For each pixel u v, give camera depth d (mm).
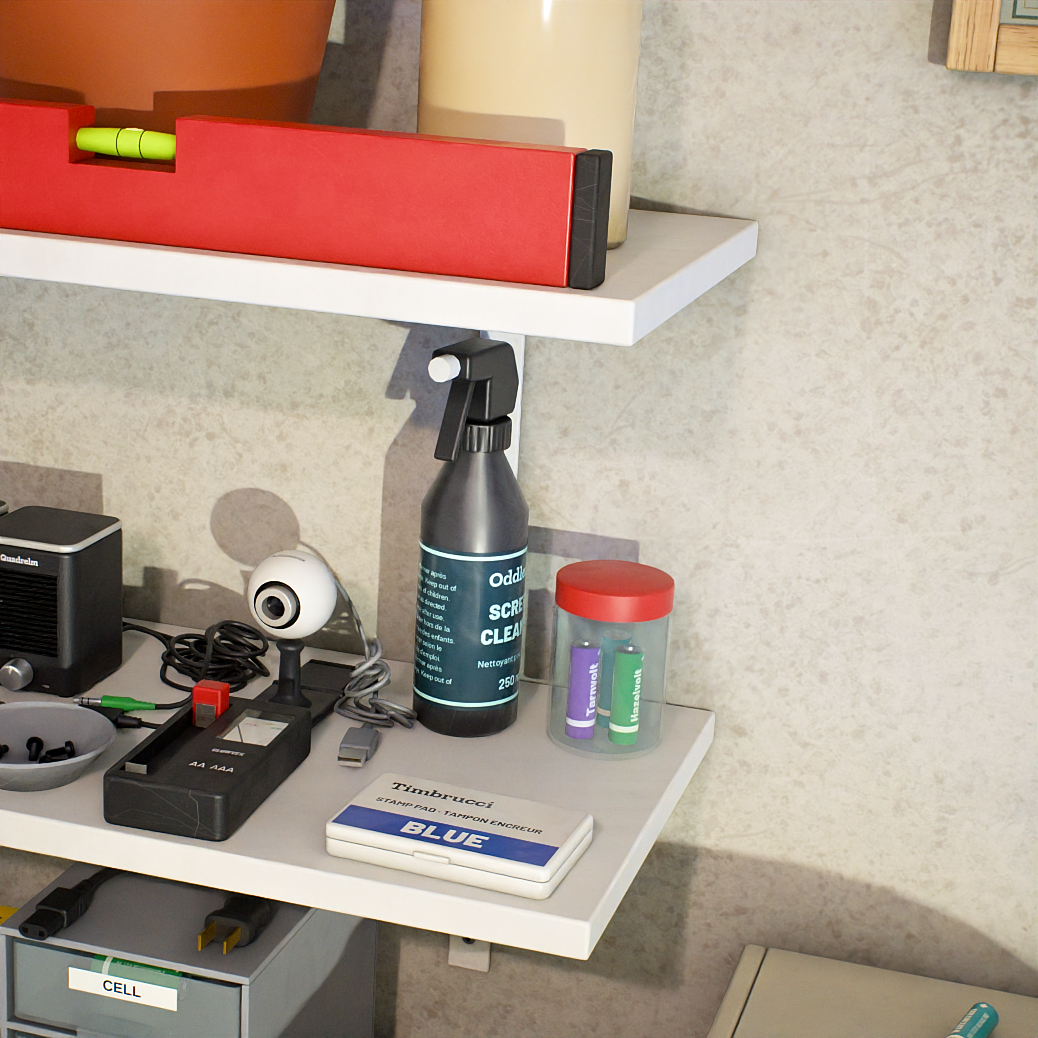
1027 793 1043
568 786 974
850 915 1088
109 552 1057
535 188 780
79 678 1044
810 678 1061
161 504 1148
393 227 801
